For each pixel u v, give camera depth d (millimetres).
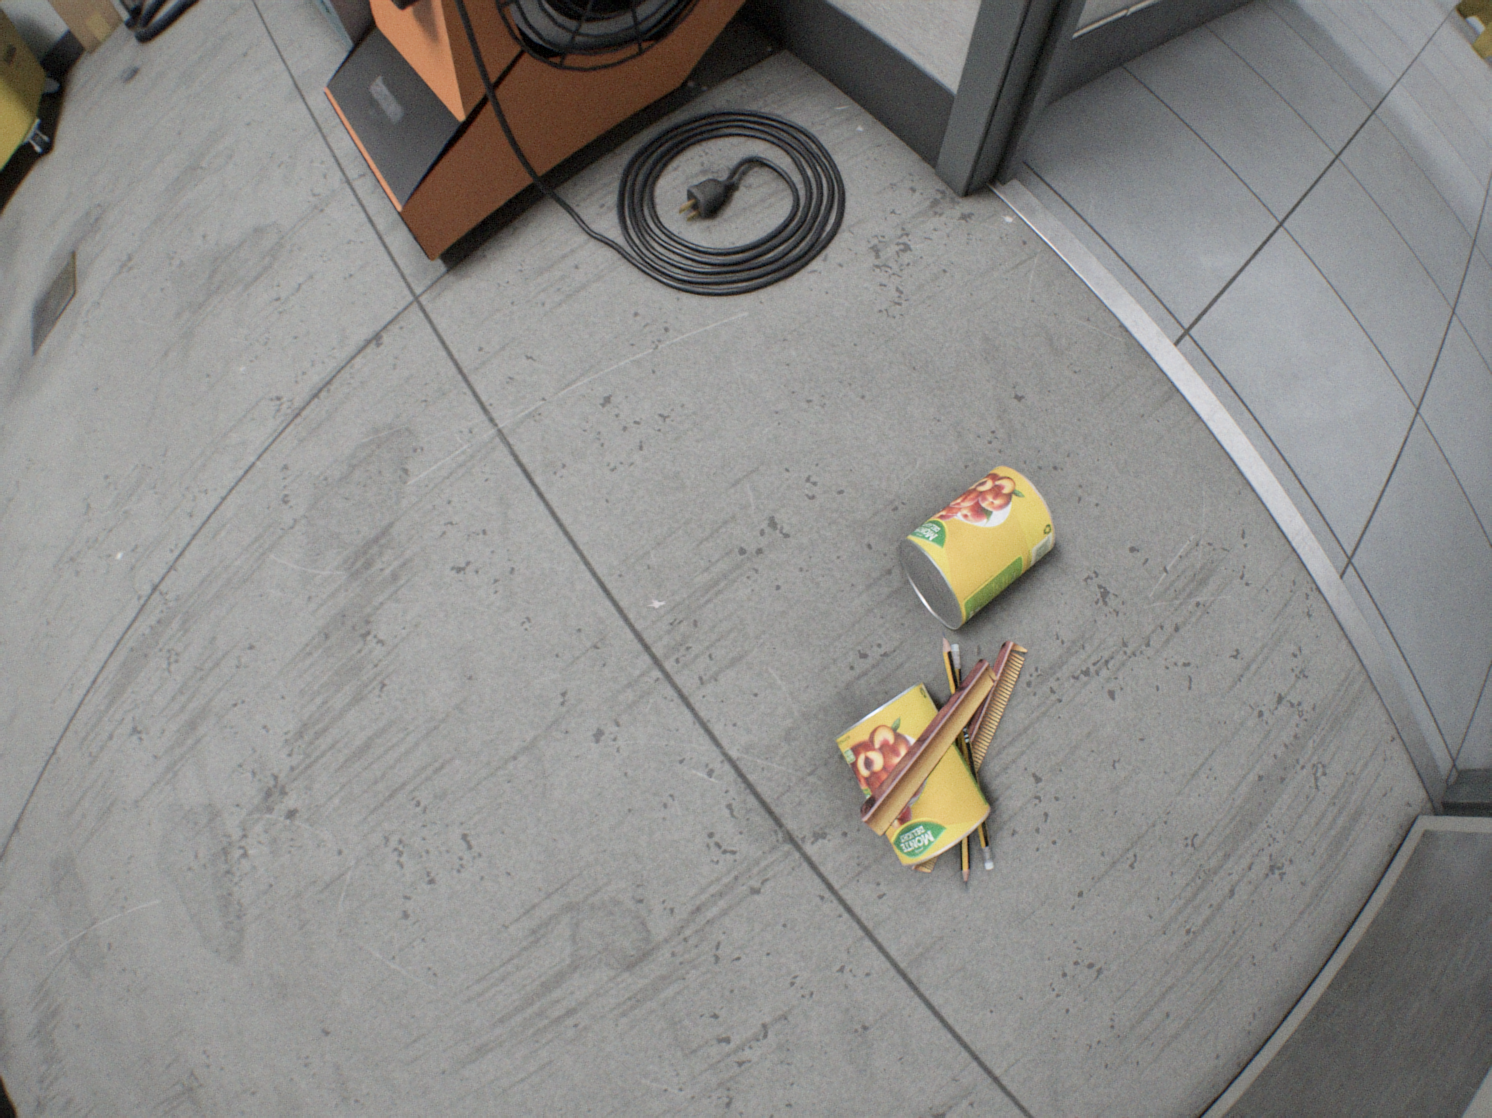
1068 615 531
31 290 613
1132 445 563
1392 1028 331
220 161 640
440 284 585
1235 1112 405
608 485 545
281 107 657
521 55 447
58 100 754
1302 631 532
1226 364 586
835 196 608
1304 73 720
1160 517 550
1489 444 591
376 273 589
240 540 530
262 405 559
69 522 530
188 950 445
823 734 509
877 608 529
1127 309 589
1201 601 535
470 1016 455
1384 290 627
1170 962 473
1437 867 411
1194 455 563
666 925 478
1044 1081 453
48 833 451
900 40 521
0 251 647
